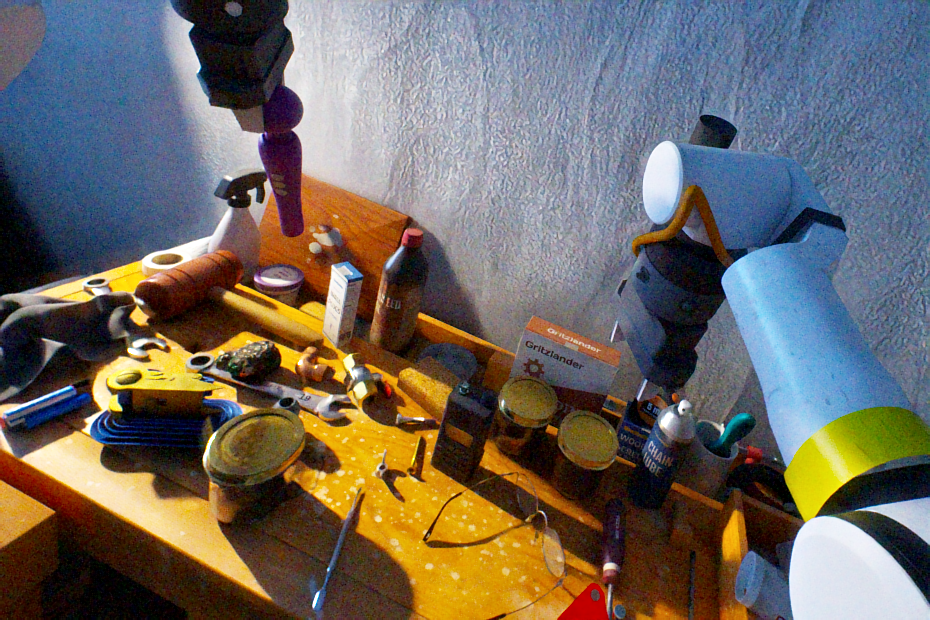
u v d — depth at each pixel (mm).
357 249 884
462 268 885
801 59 669
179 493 486
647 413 700
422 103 824
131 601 669
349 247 887
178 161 983
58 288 681
